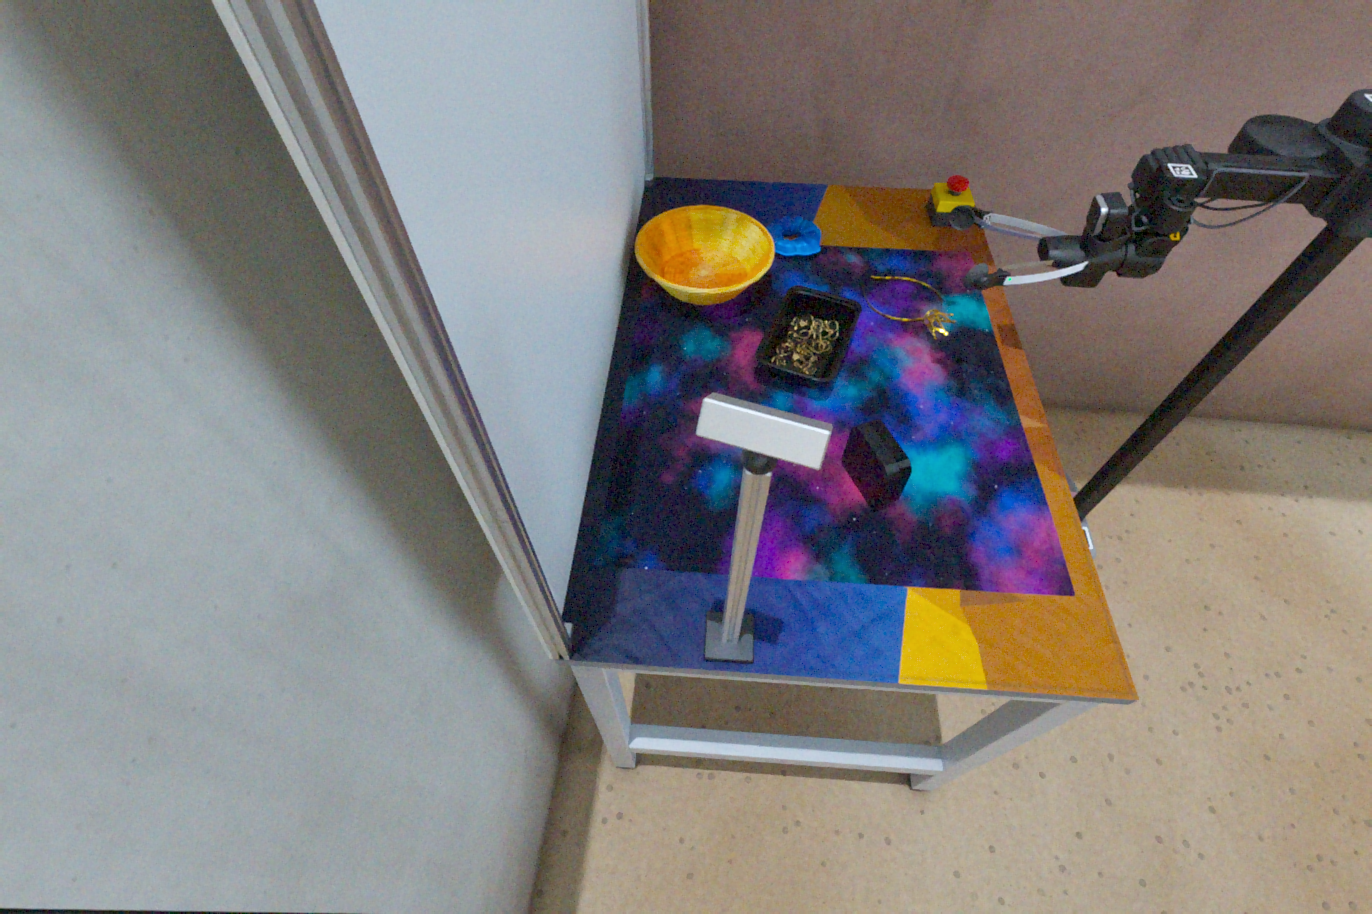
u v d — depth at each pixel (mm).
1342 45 1161
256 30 224
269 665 433
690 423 979
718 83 1315
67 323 282
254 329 394
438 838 750
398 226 302
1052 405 1983
